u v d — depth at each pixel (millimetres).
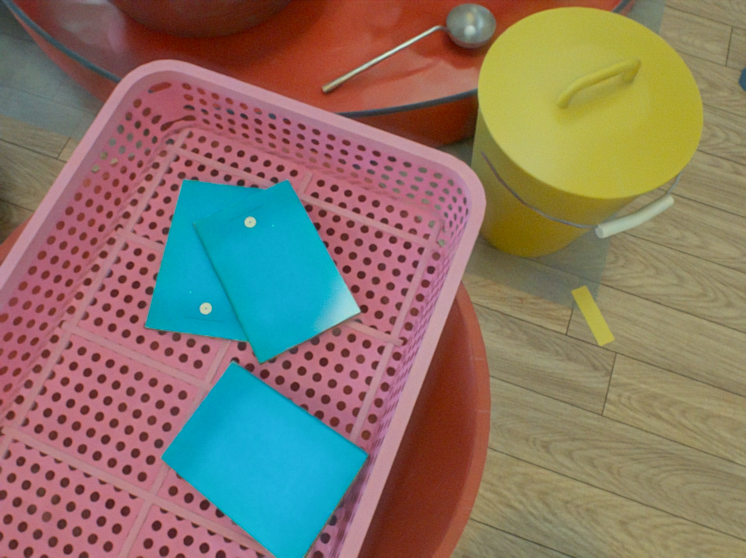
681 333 744
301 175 583
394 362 523
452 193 525
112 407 507
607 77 520
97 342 524
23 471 488
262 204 553
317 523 433
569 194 525
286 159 588
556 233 652
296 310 521
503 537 663
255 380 501
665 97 550
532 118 540
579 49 563
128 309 536
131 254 553
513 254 768
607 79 552
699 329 746
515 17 902
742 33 904
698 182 816
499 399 714
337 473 448
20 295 480
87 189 514
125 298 684
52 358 519
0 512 477
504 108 546
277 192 558
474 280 764
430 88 857
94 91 797
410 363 472
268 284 528
